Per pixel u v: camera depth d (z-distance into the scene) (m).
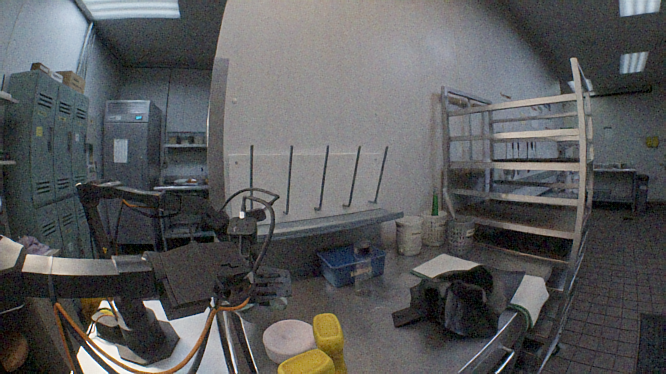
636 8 1.189
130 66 2.333
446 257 0.822
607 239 2.310
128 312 0.278
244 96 0.669
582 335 0.947
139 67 2.412
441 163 1.205
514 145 1.800
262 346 0.358
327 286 0.649
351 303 0.563
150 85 2.595
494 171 1.565
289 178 0.656
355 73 0.911
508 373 0.636
